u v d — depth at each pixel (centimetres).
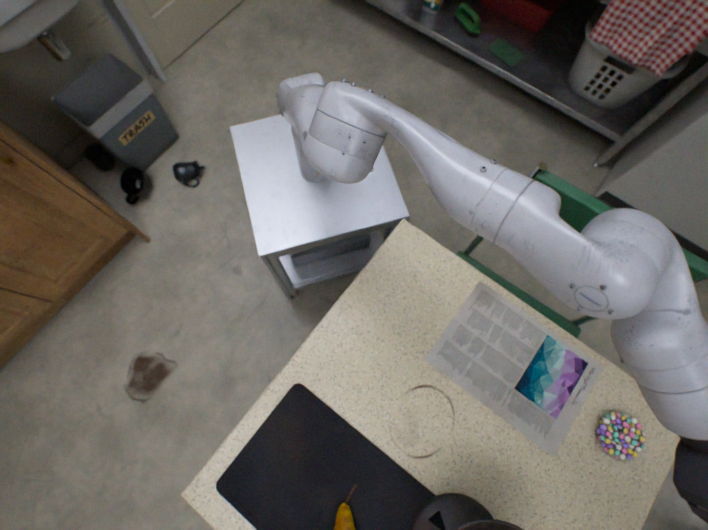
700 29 102.3
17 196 103.6
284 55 191.5
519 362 73.1
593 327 148.1
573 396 71.1
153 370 145.3
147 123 156.2
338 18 198.6
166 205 166.7
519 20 167.5
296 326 149.9
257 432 69.7
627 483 66.5
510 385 71.8
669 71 128.5
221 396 142.2
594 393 71.2
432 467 67.8
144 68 184.4
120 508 131.3
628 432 67.2
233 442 69.5
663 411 32.5
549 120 177.6
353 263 141.7
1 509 131.5
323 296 153.4
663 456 67.8
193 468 134.9
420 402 71.2
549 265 31.2
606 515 65.1
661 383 31.0
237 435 69.9
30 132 150.2
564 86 159.0
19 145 95.7
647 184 140.5
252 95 184.1
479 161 34.9
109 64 150.3
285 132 111.5
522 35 167.7
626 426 67.4
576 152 172.2
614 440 67.2
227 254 159.4
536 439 68.9
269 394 72.0
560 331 74.8
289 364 73.6
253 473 67.7
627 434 67.5
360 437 69.2
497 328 75.1
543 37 167.2
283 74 187.8
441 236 160.5
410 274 78.8
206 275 156.7
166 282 156.0
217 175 170.9
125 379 144.5
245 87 185.7
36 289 127.7
